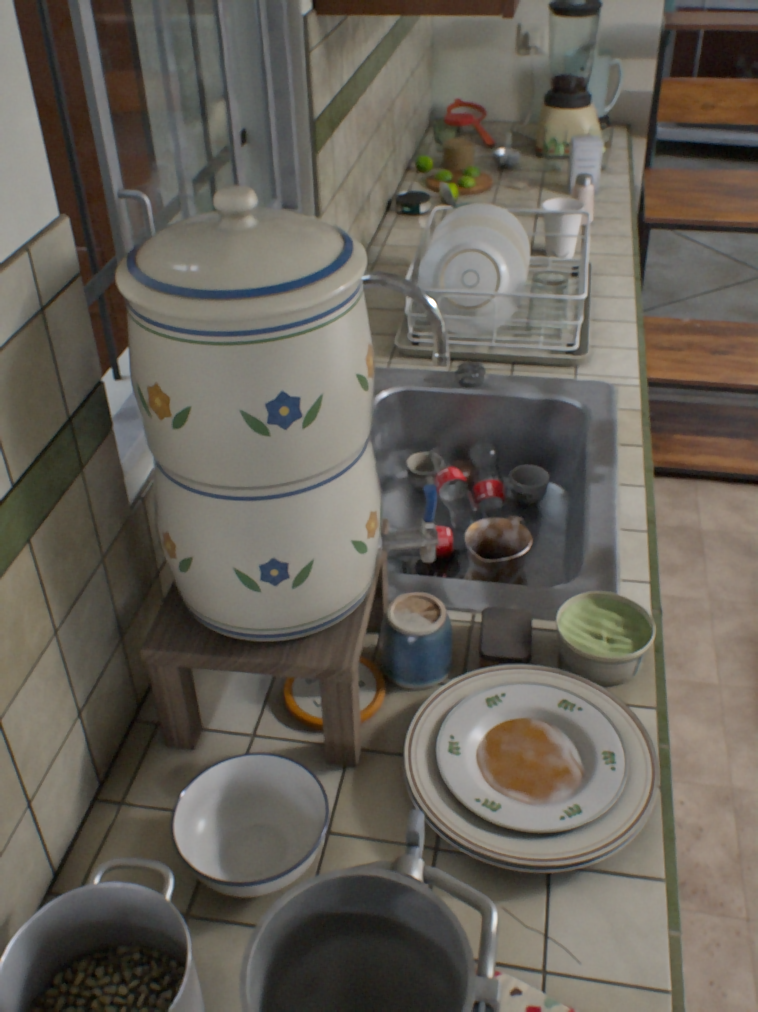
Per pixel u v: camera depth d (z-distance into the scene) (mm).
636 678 1168
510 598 1283
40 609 903
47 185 867
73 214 1952
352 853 989
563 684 1123
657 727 1110
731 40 5779
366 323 903
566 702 1097
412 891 594
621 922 922
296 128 1716
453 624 1251
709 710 2306
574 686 1119
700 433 3158
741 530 2842
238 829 1006
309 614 992
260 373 829
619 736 1055
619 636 1179
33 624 892
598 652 1156
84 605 991
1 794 862
